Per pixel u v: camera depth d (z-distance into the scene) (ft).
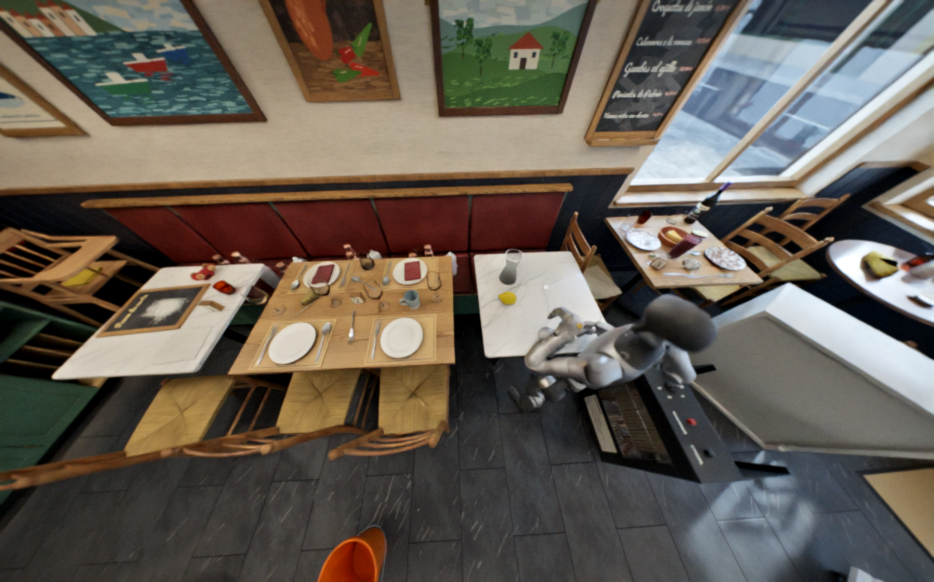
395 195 4.367
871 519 3.862
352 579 3.426
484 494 4.108
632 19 2.753
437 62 2.955
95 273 4.943
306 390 3.872
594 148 4.056
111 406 5.032
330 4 2.533
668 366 2.360
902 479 4.159
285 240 5.207
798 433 3.940
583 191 4.758
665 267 4.220
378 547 3.359
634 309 6.471
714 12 2.717
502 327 3.485
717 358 4.543
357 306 3.740
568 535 3.788
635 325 1.944
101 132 3.472
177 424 3.586
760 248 5.894
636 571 3.544
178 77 2.971
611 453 3.927
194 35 2.672
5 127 3.317
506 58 2.979
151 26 2.595
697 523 3.858
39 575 3.553
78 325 4.734
